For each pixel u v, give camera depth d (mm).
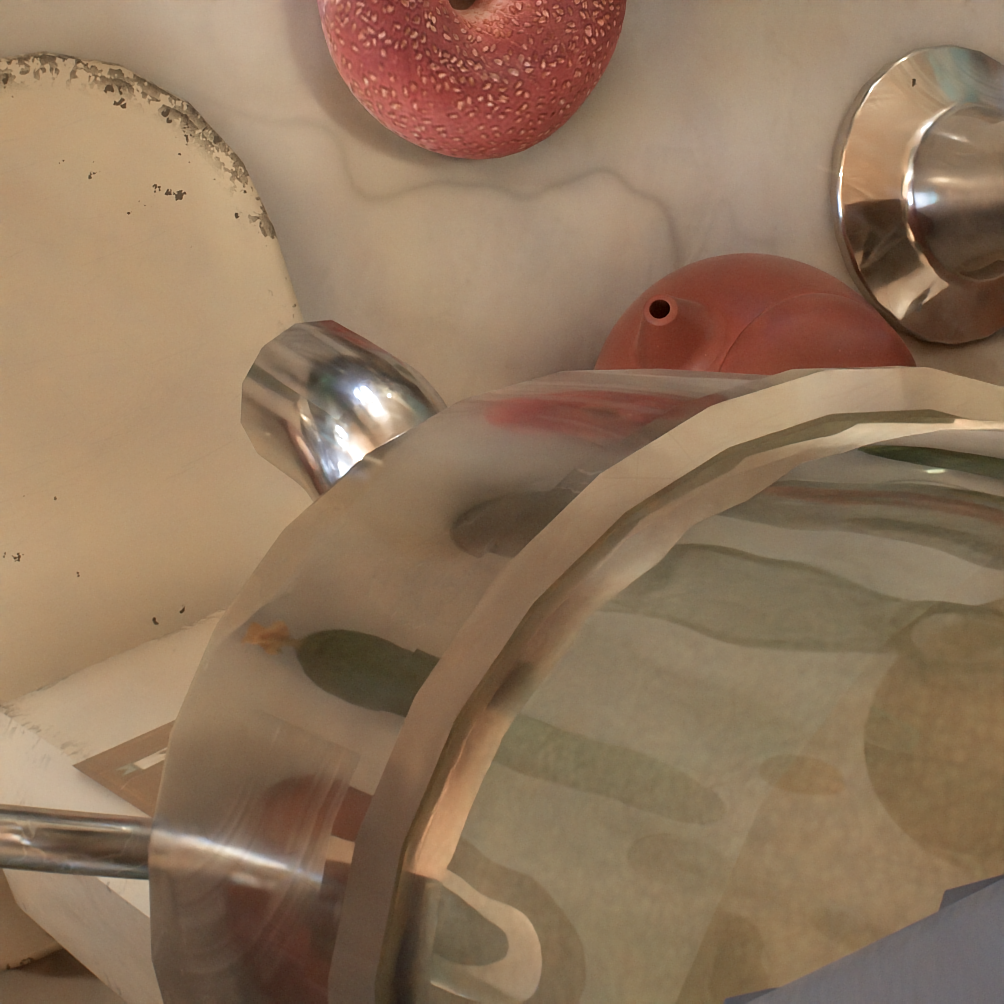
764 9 633
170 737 283
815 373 258
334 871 230
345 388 328
